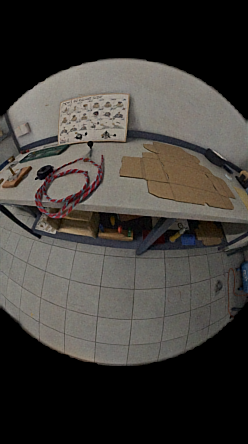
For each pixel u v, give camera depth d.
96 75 0.214
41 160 0.378
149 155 0.385
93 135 0.455
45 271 0.733
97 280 0.756
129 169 0.308
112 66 0.169
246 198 0.308
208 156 0.487
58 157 0.378
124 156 0.363
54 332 0.375
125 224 0.913
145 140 0.532
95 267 0.823
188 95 0.255
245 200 0.294
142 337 0.440
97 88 0.290
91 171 0.301
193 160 0.424
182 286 0.716
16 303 0.426
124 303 0.649
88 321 0.522
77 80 0.224
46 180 0.259
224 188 0.311
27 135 0.461
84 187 0.247
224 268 0.754
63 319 0.490
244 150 0.366
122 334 0.465
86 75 0.205
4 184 0.255
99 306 0.620
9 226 0.941
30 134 0.463
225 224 0.934
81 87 0.270
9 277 0.571
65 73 0.160
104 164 0.327
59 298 0.608
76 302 0.615
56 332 0.381
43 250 0.851
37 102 0.271
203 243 0.803
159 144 0.501
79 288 0.696
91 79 0.234
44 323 0.407
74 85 0.249
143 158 0.363
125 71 0.199
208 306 0.535
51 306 0.542
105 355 0.300
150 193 0.252
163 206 0.231
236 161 0.484
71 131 0.435
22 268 0.685
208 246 0.787
